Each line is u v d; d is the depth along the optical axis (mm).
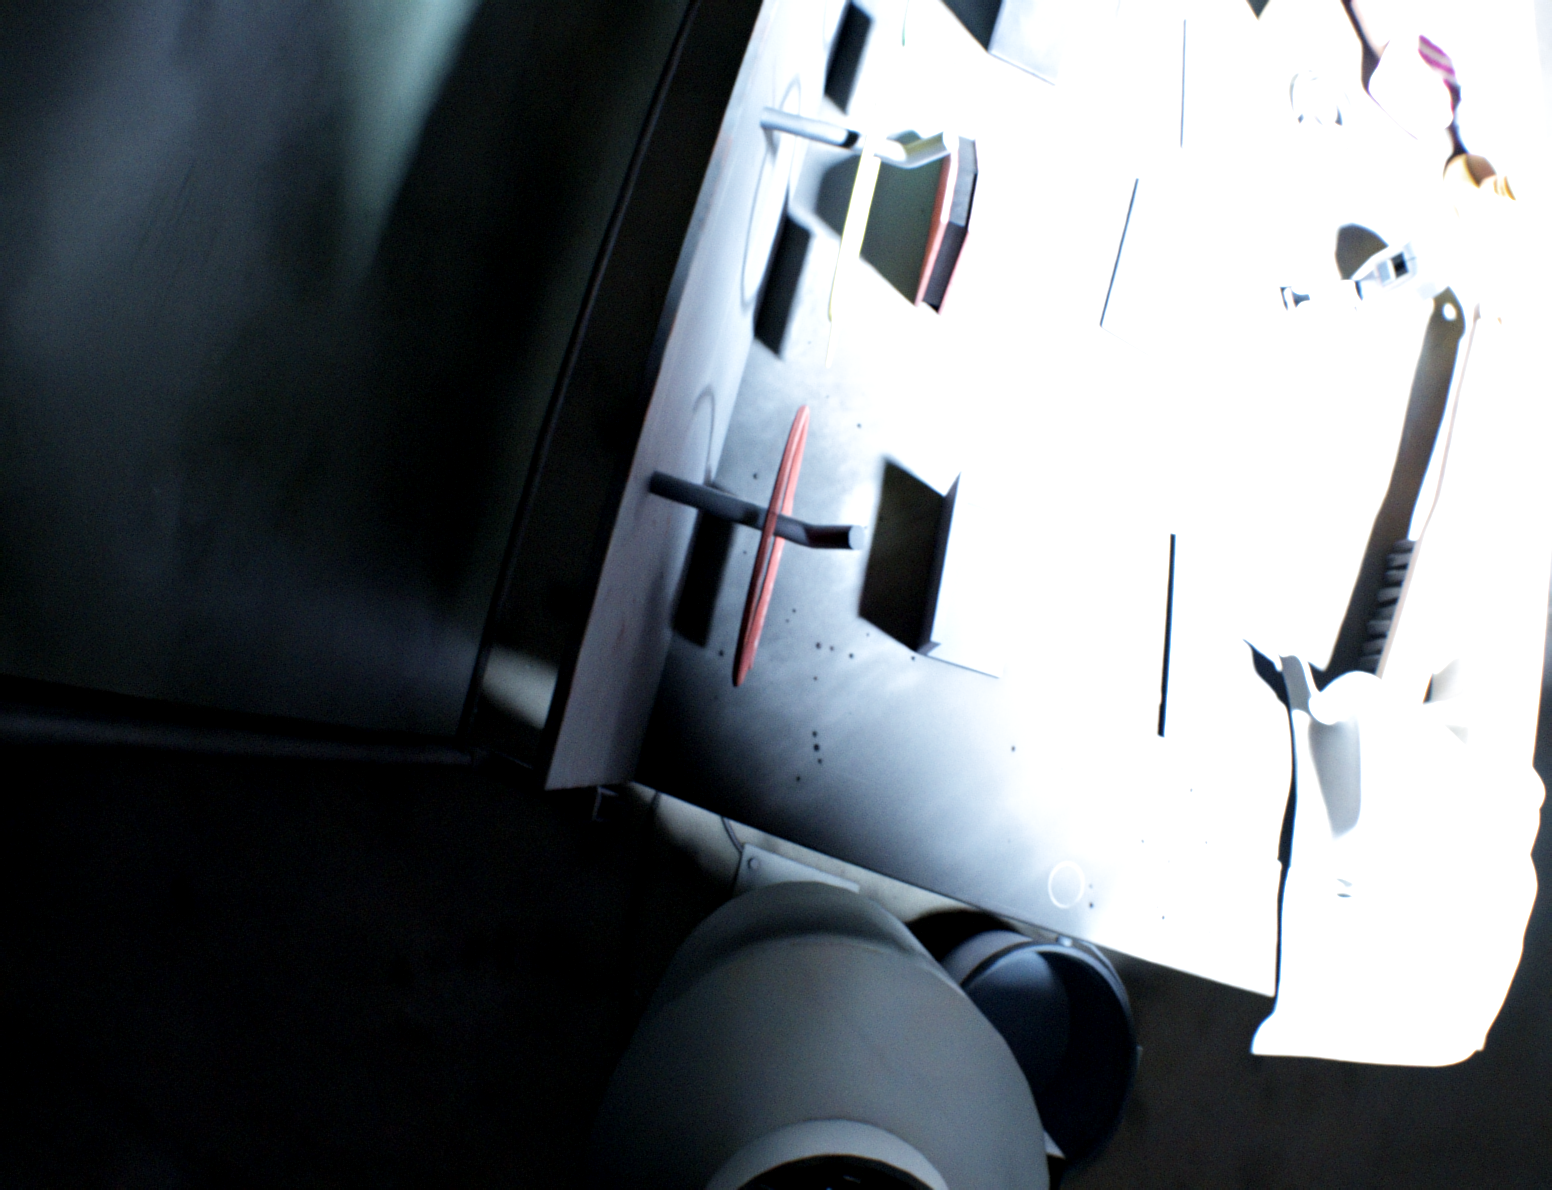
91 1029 1242
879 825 481
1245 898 479
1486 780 440
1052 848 481
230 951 1273
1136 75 545
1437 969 465
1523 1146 1264
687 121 1465
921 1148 385
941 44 543
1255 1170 1263
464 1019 1274
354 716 776
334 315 588
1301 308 519
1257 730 485
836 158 530
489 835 1311
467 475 917
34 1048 1231
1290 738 492
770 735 486
